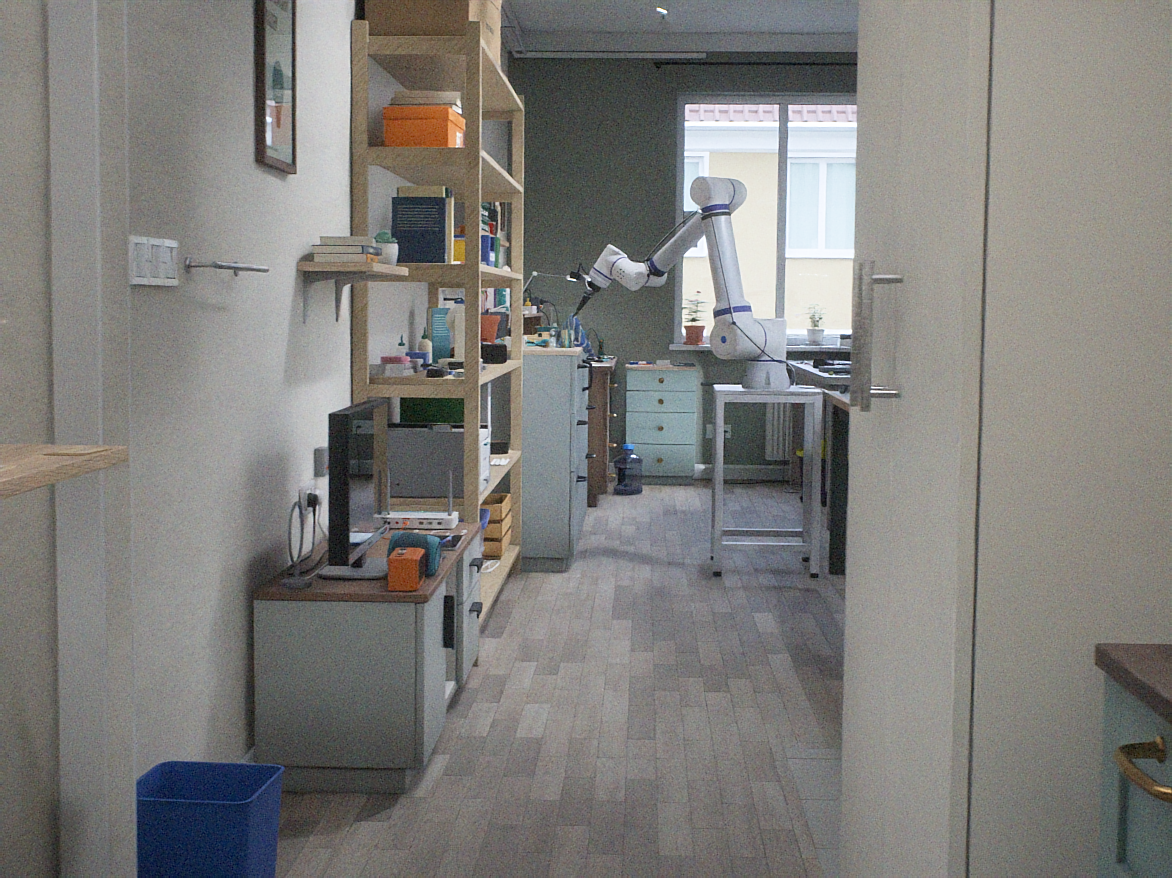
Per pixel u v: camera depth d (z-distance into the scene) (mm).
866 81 2159
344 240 4178
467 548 4504
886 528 1933
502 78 5589
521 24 9911
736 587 6400
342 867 3184
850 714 2242
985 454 1495
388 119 4902
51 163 2371
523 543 6709
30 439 2342
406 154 4848
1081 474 1494
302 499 4178
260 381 3743
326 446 4534
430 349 5645
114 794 2484
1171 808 1248
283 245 3964
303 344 4211
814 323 10372
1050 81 1467
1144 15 1460
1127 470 1492
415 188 4954
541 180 10322
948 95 1570
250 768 2881
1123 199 1473
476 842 3340
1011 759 1517
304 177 4198
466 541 4421
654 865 3213
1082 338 1484
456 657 4448
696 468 10417
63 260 2382
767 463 10413
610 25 9916
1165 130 1467
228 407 3458
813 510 6613
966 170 1478
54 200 2376
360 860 3225
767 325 6705
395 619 3626
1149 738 1279
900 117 1869
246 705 3648
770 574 6720
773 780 3797
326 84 4471
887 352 1943
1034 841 1522
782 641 5376
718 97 10366
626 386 9944
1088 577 1501
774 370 6727
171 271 2987
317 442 4408
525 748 4051
